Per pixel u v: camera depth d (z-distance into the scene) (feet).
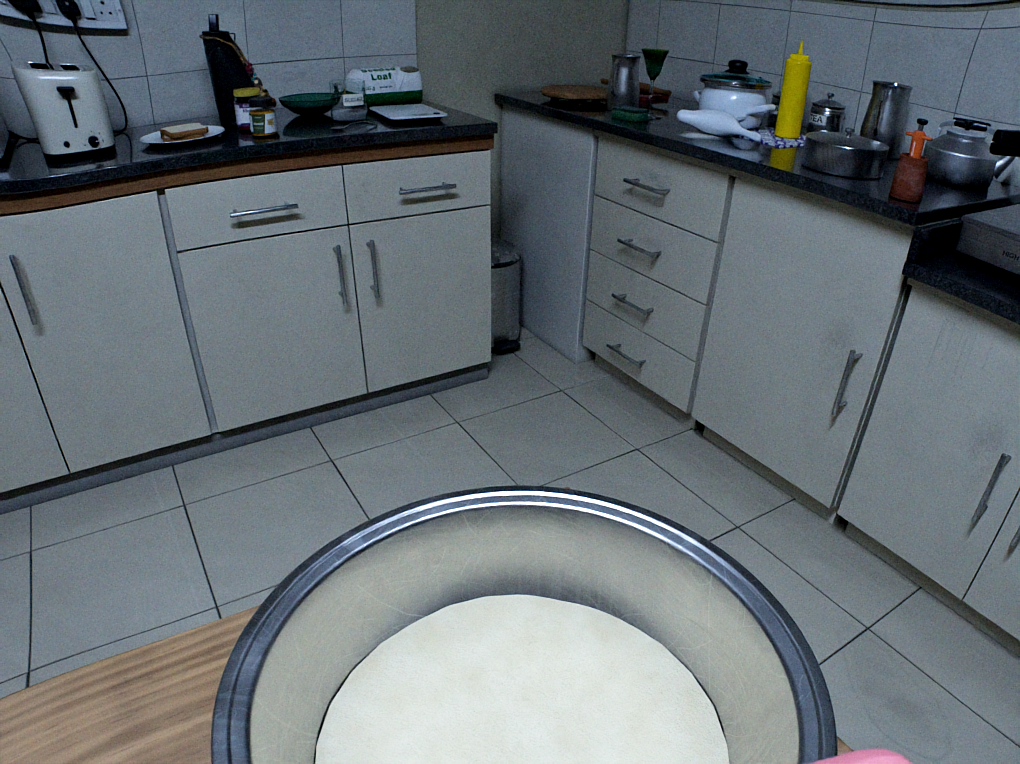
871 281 4.757
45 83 4.643
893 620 4.937
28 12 5.227
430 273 6.683
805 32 6.461
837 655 4.665
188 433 6.083
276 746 0.916
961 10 5.226
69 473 5.716
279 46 6.485
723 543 5.633
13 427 5.164
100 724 1.166
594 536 1.262
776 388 5.757
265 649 0.967
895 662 4.595
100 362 5.364
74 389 5.331
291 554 5.361
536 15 7.811
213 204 5.319
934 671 4.511
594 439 6.869
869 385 4.992
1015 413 4.078
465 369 7.620
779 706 0.958
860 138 4.977
